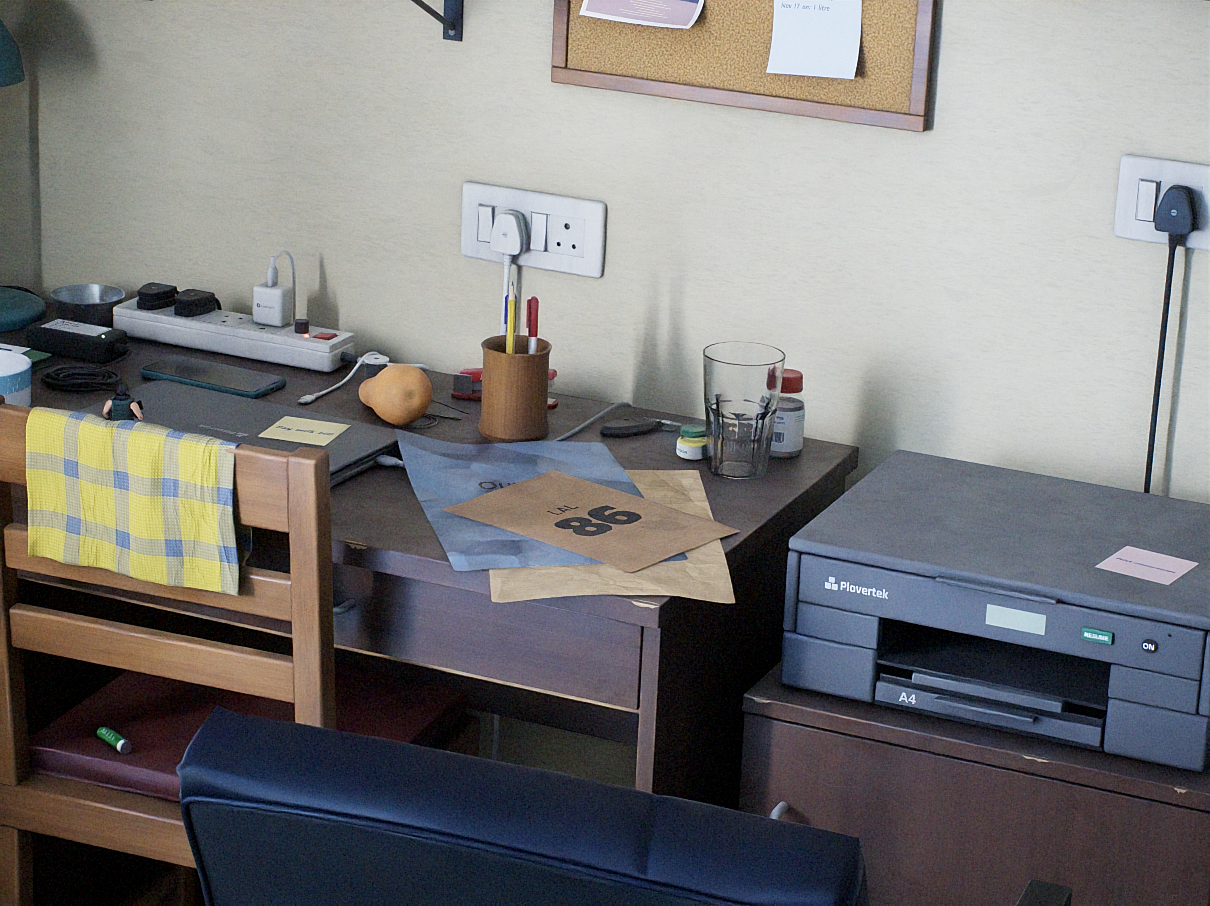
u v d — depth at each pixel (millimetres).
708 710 3083
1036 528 3042
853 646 2988
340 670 3441
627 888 2086
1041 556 2965
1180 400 3242
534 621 2974
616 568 2961
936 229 3302
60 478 3010
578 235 3474
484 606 2993
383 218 3581
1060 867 2928
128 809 3145
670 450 3318
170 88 3652
